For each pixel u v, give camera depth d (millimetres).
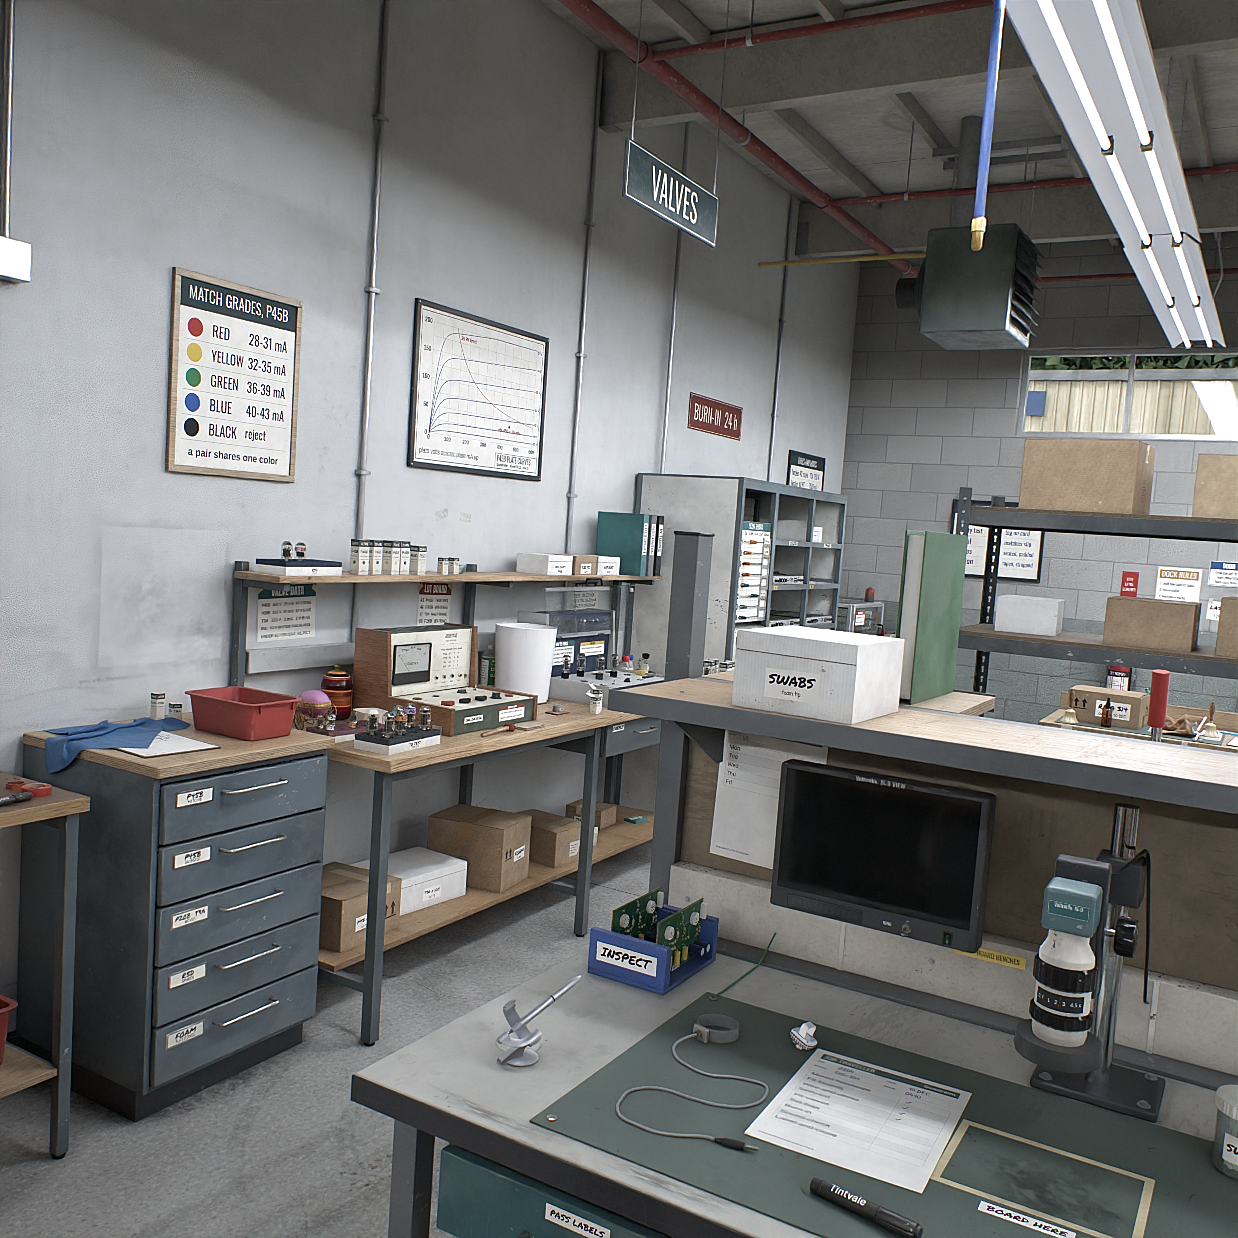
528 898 4894
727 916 2021
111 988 2947
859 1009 1772
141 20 3195
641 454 5879
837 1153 1343
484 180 4561
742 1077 1509
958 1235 1200
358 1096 1453
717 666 5483
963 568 2105
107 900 2942
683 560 2056
